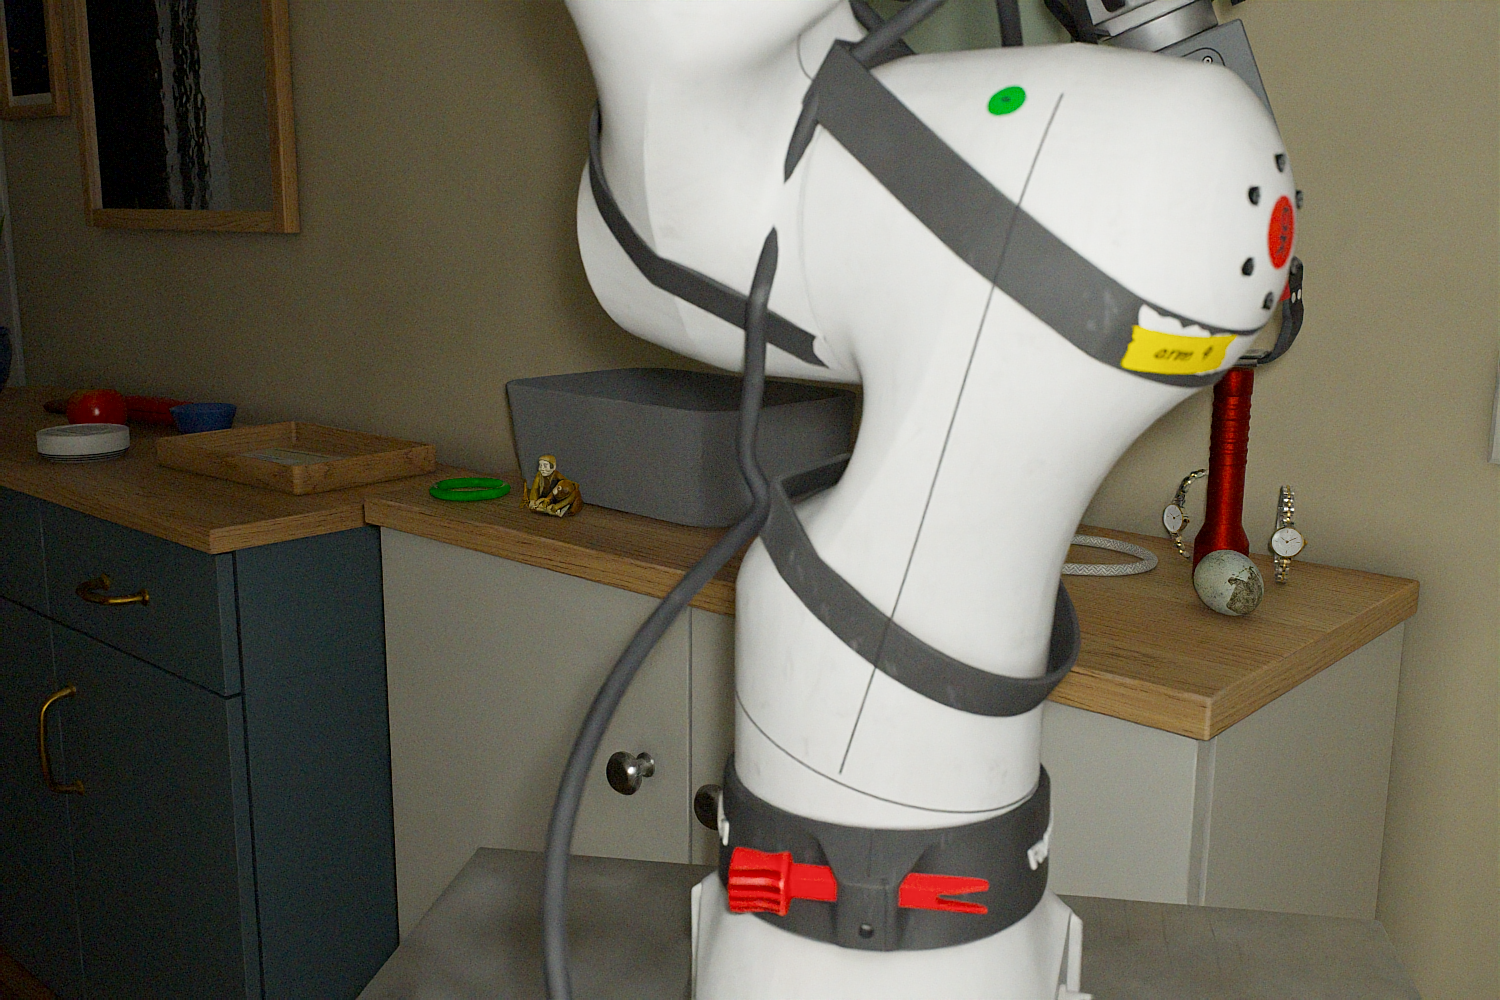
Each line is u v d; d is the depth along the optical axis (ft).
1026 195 1.306
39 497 5.638
